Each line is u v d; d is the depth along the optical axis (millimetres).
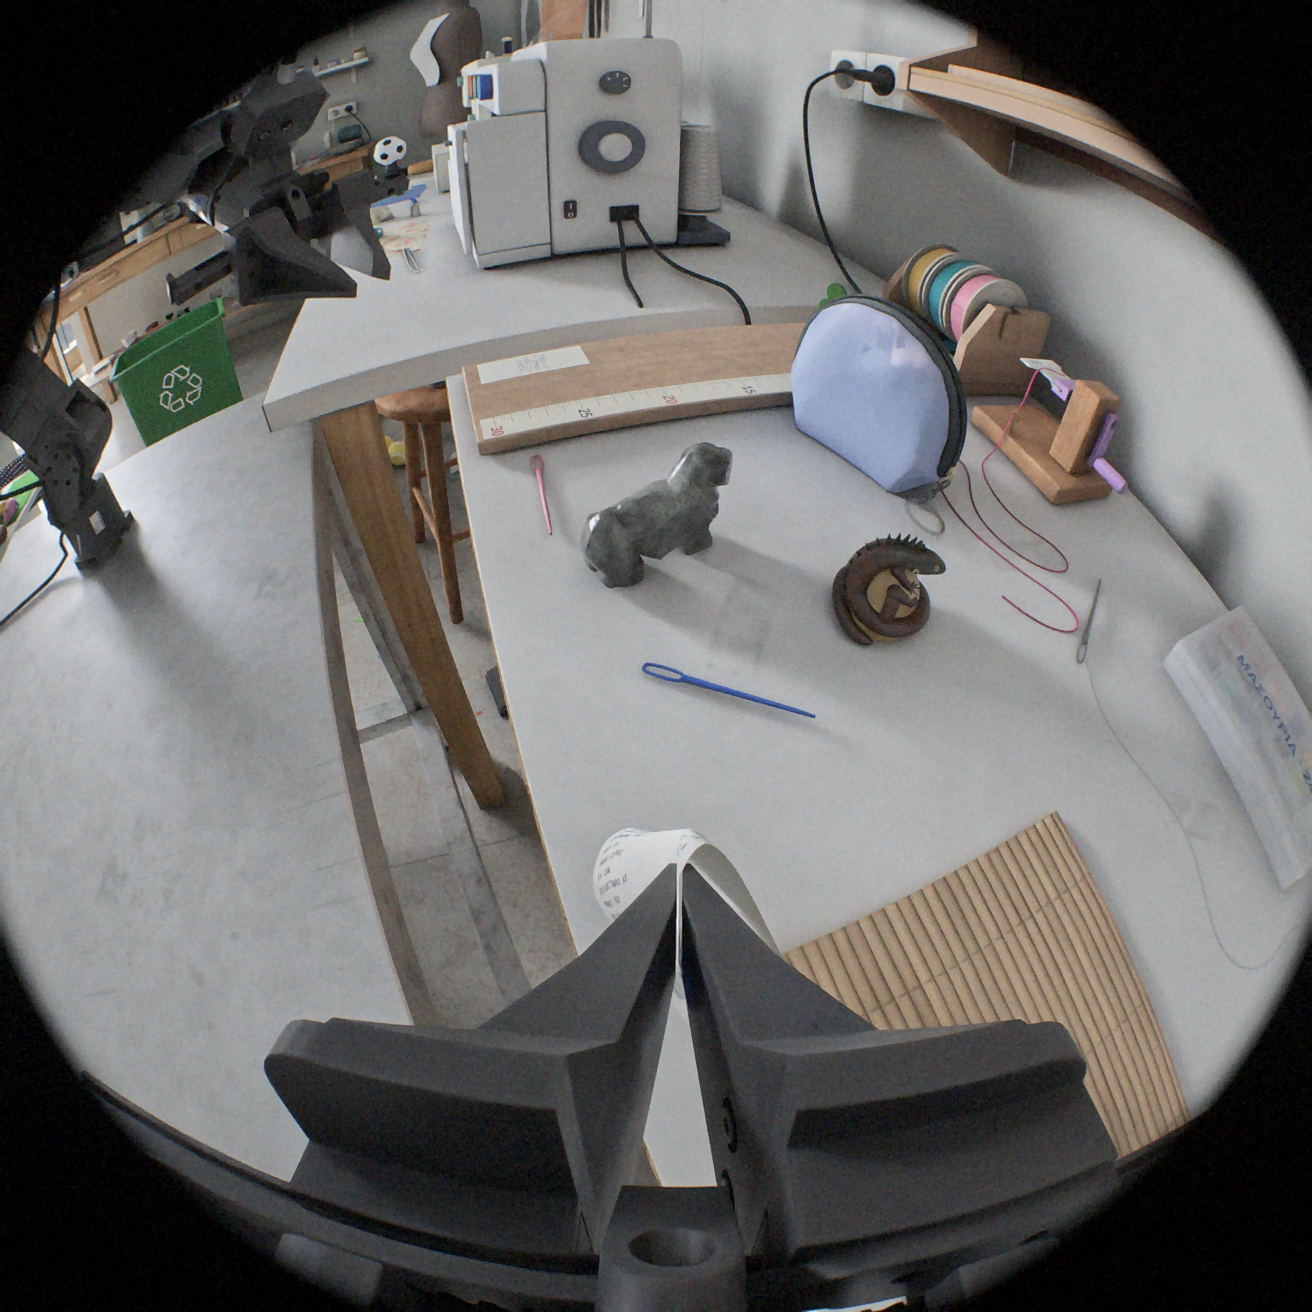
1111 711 246
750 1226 52
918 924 191
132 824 255
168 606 350
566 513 312
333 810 273
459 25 1256
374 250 265
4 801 246
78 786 263
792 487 328
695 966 92
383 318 486
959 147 375
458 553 1352
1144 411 333
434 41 1292
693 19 620
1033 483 343
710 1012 79
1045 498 340
